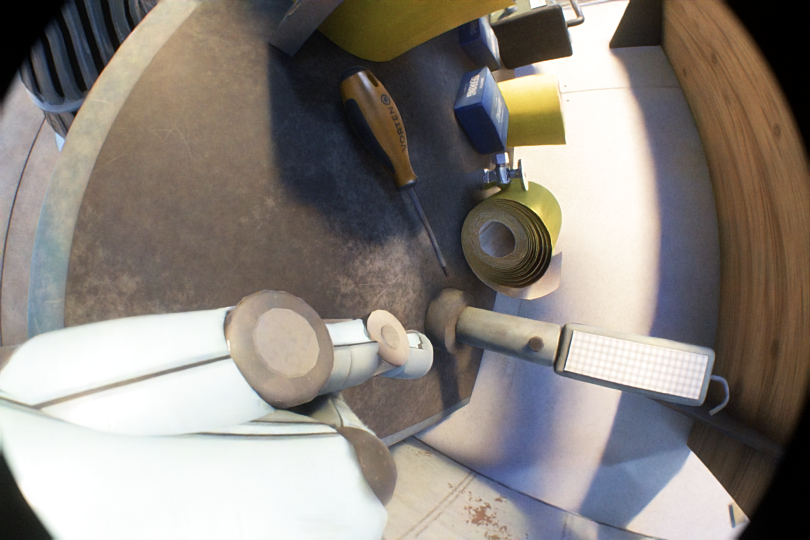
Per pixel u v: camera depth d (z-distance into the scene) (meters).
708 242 0.204
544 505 0.258
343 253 0.160
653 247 0.280
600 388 0.305
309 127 0.126
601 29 0.327
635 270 0.301
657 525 0.138
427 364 0.081
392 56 0.149
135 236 0.070
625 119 0.317
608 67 0.332
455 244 0.271
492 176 0.248
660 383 0.105
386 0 0.085
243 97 0.093
